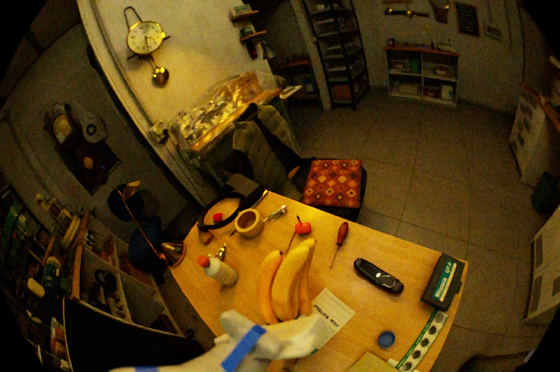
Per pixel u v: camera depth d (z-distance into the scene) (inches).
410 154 62.23
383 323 12.06
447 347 18.41
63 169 34.75
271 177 38.67
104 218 53.21
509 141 39.39
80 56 25.99
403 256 15.70
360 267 15.74
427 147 61.25
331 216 22.36
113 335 15.55
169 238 71.80
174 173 48.07
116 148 53.16
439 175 50.84
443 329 8.80
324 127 94.94
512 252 21.25
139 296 38.41
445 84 69.11
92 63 26.32
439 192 46.93
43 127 22.38
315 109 114.66
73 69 25.98
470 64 52.86
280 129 40.10
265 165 37.07
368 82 110.34
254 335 6.44
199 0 33.13
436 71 66.15
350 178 38.31
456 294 10.34
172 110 42.47
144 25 24.23
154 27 26.50
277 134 39.59
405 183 54.64
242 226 25.31
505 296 15.85
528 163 23.54
